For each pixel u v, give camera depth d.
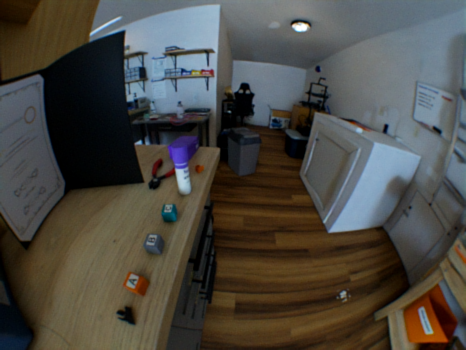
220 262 0.976
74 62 0.129
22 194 0.084
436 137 0.458
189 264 0.336
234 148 1.907
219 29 1.428
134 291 0.108
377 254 0.885
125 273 0.134
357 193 0.949
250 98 3.419
